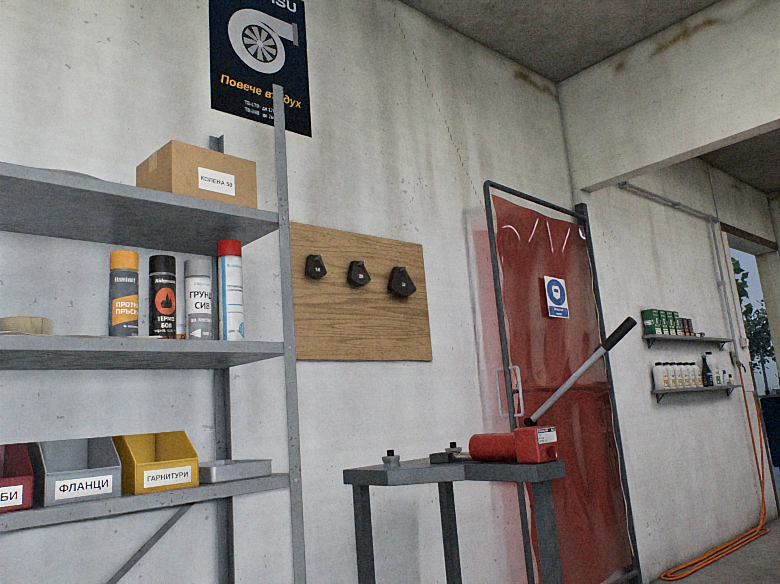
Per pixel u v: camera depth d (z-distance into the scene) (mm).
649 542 3470
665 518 3642
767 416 7185
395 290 2471
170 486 1422
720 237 5194
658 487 3661
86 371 1699
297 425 1626
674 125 3260
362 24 2740
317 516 2090
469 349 2780
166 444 1606
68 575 1575
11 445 1383
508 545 2692
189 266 1622
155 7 2068
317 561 2056
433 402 2563
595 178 3577
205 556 1814
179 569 1758
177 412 1844
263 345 1610
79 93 1840
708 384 4298
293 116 2369
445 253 2803
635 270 4028
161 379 1832
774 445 7110
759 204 6105
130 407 1758
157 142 1975
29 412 1589
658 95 3337
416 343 2549
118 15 1974
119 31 1965
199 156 1686
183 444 1536
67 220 1574
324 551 2081
